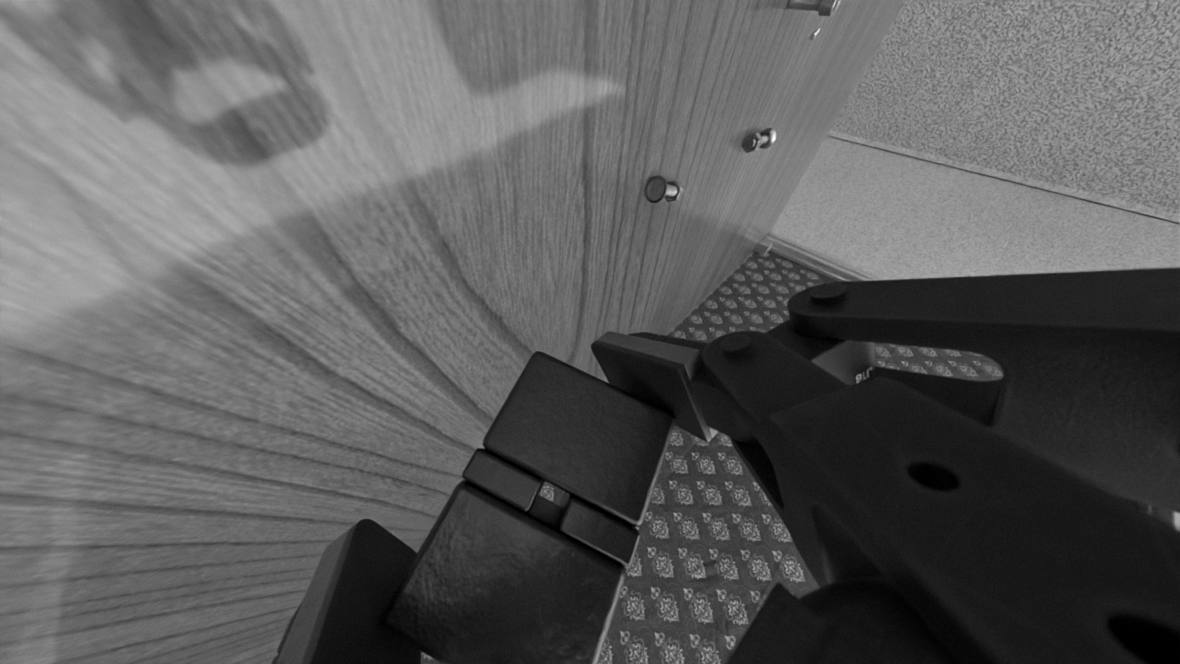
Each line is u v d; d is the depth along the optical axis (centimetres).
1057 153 112.3
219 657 28.0
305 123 11.8
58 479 12.9
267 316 14.7
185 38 9.1
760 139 40.4
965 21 109.8
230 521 20.2
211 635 25.5
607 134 23.3
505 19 14.4
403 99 13.5
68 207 9.4
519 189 20.6
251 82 10.4
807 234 110.9
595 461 6.1
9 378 10.5
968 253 100.8
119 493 14.8
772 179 63.0
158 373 13.2
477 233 20.3
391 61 12.5
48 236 9.4
